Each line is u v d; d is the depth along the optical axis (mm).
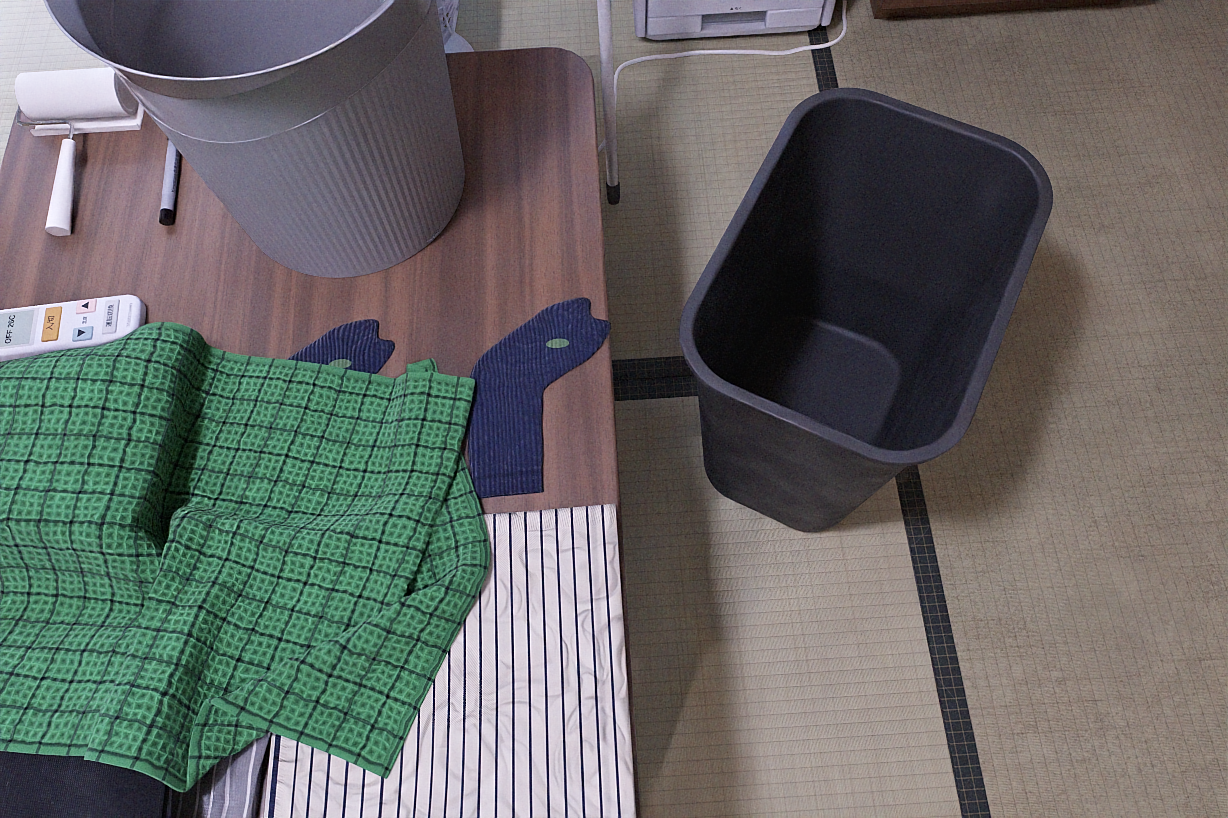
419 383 785
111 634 688
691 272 1264
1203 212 1285
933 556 1091
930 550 1094
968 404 760
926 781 989
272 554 724
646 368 1204
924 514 1113
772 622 1063
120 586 707
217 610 700
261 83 609
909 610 1065
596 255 864
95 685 660
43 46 1470
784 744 1008
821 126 928
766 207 903
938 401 863
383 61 656
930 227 995
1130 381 1180
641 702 1030
